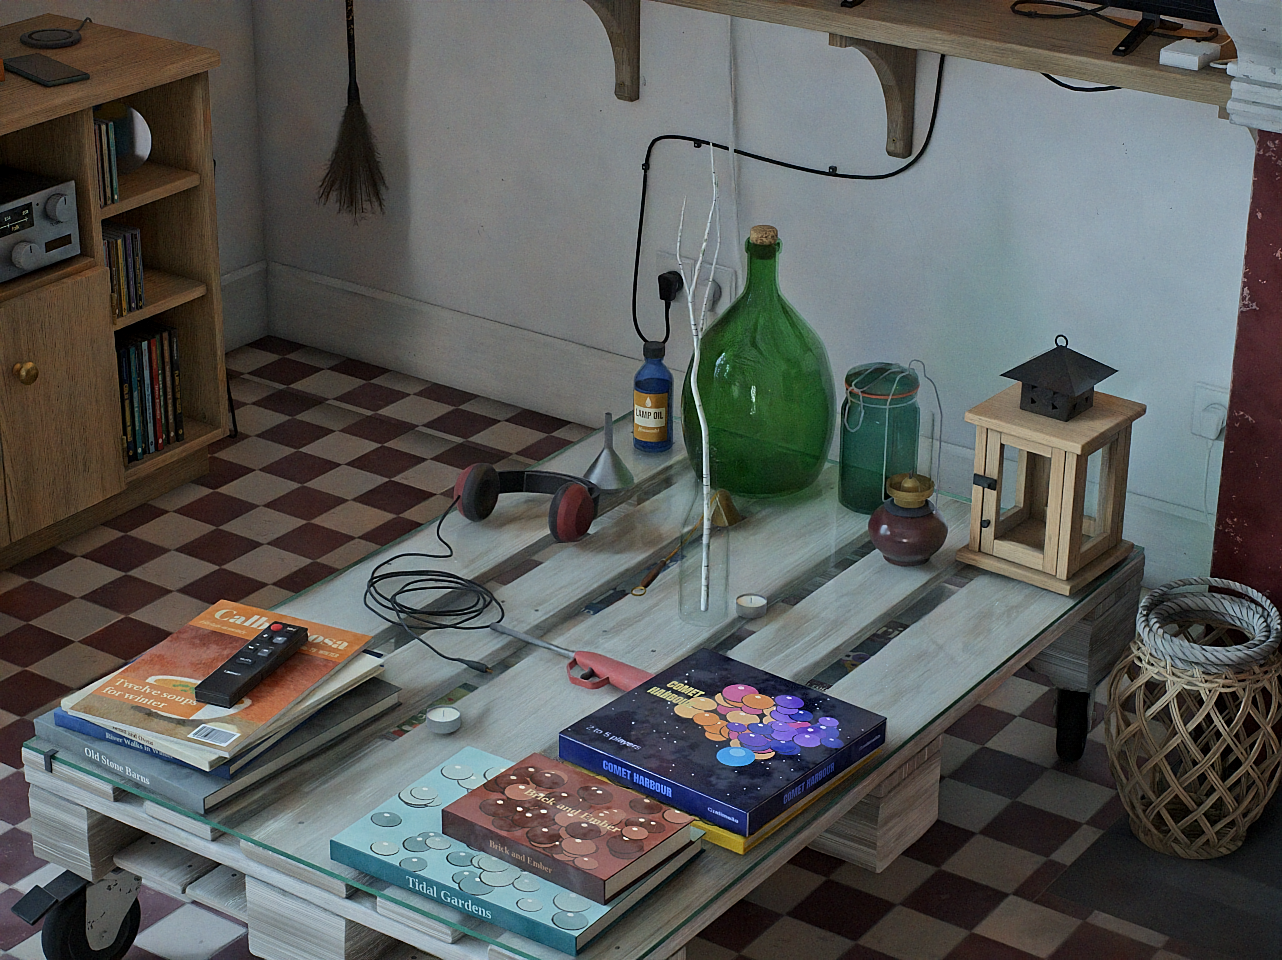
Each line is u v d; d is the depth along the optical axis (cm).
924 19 373.9
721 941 320.1
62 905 305.7
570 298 455.1
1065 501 331.0
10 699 371.9
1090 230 393.4
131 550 414.9
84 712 294.4
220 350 428.8
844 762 291.6
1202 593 338.4
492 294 464.9
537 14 438.8
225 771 288.3
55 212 390.0
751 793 281.5
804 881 332.1
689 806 283.5
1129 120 383.8
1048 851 338.9
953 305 411.4
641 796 280.1
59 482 402.9
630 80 429.0
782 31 412.6
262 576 407.2
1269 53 310.0
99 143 398.5
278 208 487.8
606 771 290.0
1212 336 387.7
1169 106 379.5
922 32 369.7
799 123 416.4
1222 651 324.8
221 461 445.8
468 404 468.9
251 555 413.8
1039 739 364.5
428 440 454.4
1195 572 400.7
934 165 405.0
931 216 408.3
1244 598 347.0
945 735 365.3
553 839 272.3
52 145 397.7
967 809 347.9
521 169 451.8
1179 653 324.9
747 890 278.0
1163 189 384.3
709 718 295.9
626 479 362.8
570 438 455.8
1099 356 399.6
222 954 316.7
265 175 486.9
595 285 451.0
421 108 460.0
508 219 457.1
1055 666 345.3
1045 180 394.9
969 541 342.1
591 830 273.9
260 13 474.2
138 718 293.3
